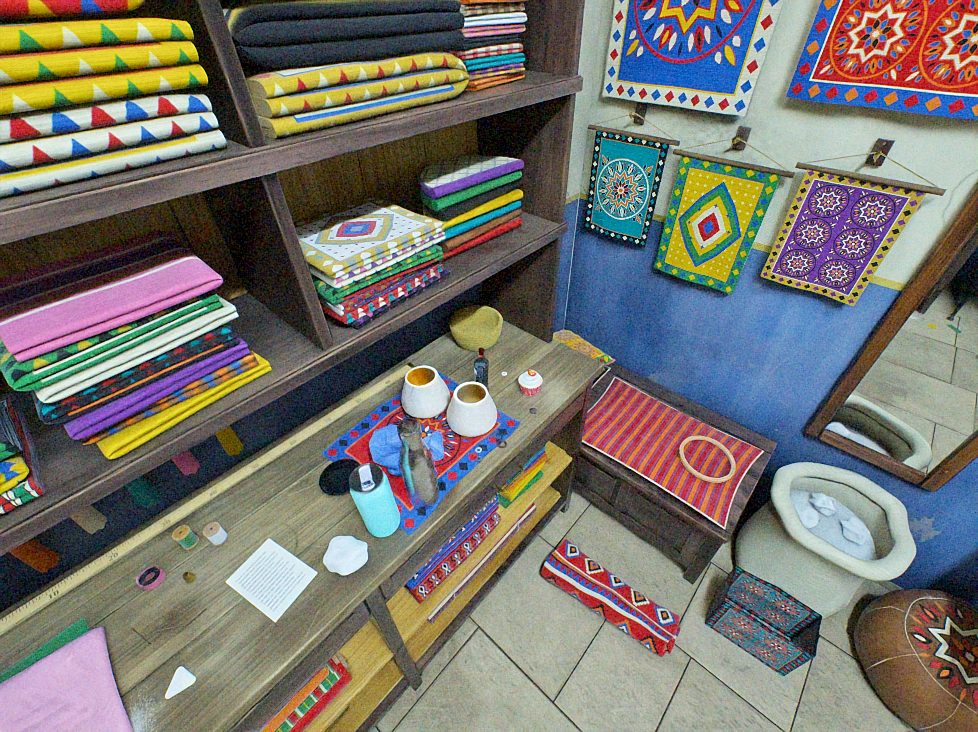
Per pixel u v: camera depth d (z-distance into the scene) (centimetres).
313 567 88.4
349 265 74.2
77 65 41.0
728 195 133.3
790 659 137.8
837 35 100.6
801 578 144.4
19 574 82.6
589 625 157.0
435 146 109.5
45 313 52.4
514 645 152.5
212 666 75.7
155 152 48.5
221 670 75.2
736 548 171.7
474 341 135.1
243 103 51.3
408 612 124.1
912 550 129.4
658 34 124.0
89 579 86.9
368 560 89.3
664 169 146.3
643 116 141.2
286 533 93.9
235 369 67.3
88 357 52.5
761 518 158.6
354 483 82.4
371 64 61.8
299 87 55.7
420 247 84.2
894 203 108.7
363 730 126.6
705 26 116.3
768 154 124.9
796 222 124.5
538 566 173.0
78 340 51.2
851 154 113.0
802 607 142.6
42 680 72.0
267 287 79.1
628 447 159.1
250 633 79.5
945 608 138.5
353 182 97.1
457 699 141.2
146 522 96.0
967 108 93.4
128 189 46.1
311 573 87.3
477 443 111.6
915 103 97.9
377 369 130.8
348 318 78.2
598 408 175.2
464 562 134.6
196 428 63.5
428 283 90.0
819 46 103.7
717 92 121.3
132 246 65.7
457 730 135.3
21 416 63.7
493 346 141.4
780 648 137.7
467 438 112.9
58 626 80.6
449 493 100.9
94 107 43.8
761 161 126.9
